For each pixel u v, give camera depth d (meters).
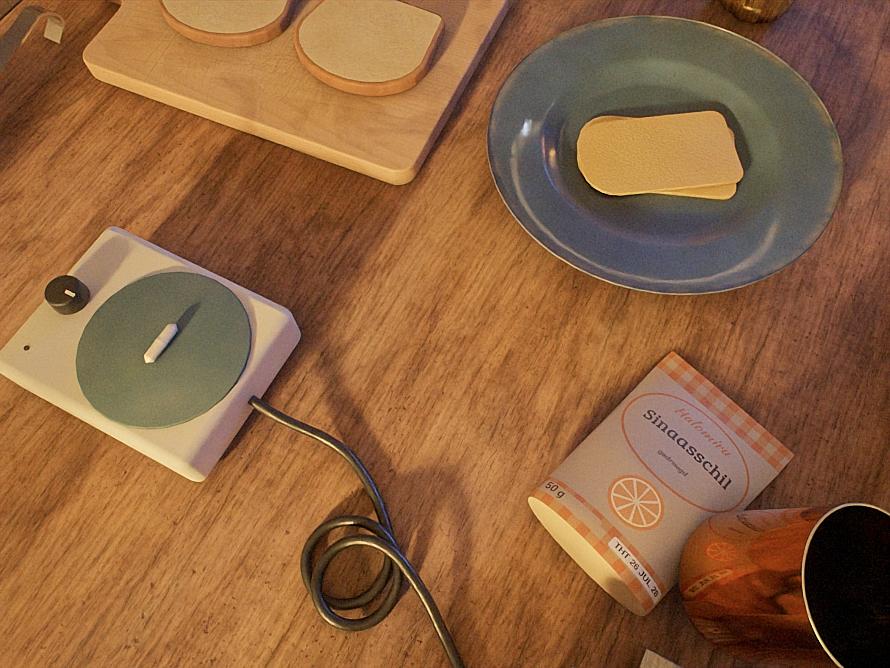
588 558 0.403
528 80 0.557
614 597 0.408
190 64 0.571
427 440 0.456
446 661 0.401
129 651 0.406
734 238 0.497
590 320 0.491
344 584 0.419
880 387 0.468
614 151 0.539
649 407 0.448
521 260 0.512
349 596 0.416
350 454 0.445
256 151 0.556
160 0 0.585
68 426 0.463
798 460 0.448
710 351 0.480
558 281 0.504
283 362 0.469
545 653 0.402
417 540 0.429
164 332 0.431
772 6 0.591
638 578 0.386
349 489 0.443
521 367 0.477
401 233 0.523
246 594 0.418
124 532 0.434
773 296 0.497
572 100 0.562
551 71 0.562
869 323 0.487
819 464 0.447
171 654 0.405
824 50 0.594
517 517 0.435
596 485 0.410
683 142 0.542
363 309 0.497
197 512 0.438
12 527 0.436
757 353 0.479
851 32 0.602
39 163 0.553
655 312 0.493
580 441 0.454
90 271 0.461
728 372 0.473
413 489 0.443
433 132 0.544
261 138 0.562
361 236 0.522
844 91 0.575
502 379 0.473
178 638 0.408
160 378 0.426
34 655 0.406
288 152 0.556
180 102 0.565
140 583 0.421
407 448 0.454
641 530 0.397
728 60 0.565
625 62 0.570
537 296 0.499
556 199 0.513
